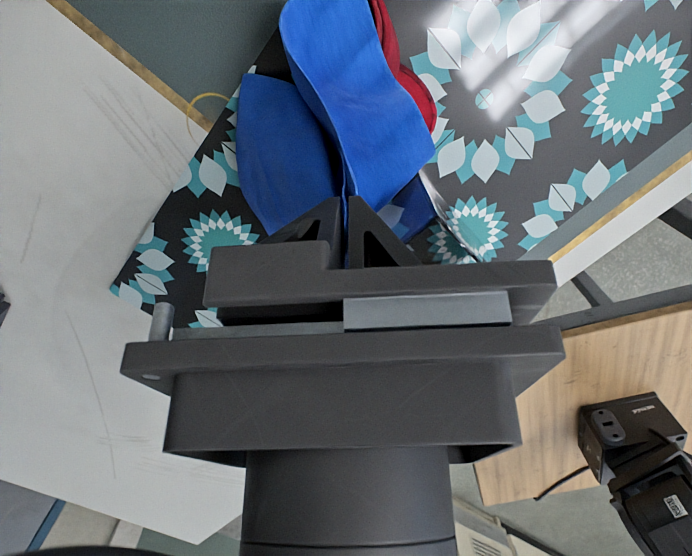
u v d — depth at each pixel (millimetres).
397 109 215
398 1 215
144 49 226
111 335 350
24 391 390
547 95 243
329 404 92
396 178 255
